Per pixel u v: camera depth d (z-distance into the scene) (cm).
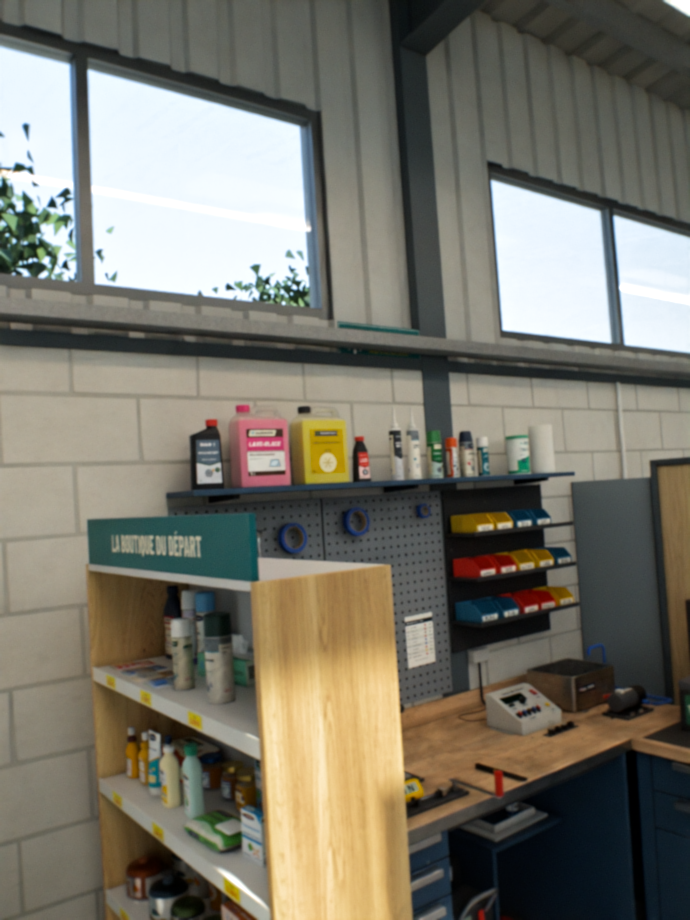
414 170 345.9
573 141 432.5
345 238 326.3
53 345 245.3
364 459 298.5
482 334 371.9
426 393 339.7
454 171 372.1
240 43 302.3
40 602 237.4
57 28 258.7
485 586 351.1
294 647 148.8
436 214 352.0
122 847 222.5
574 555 393.2
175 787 196.8
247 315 295.7
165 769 196.4
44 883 231.2
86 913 237.8
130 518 196.1
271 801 143.2
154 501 262.1
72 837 237.3
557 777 260.8
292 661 148.3
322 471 281.2
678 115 501.1
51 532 241.1
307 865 146.7
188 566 169.0
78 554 245.5
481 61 387.6
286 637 147.9
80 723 241.7
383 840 157.9
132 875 212.6
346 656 155.9
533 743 288.8
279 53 313.2
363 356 320.3
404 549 323.7
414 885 222.4
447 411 346.4
